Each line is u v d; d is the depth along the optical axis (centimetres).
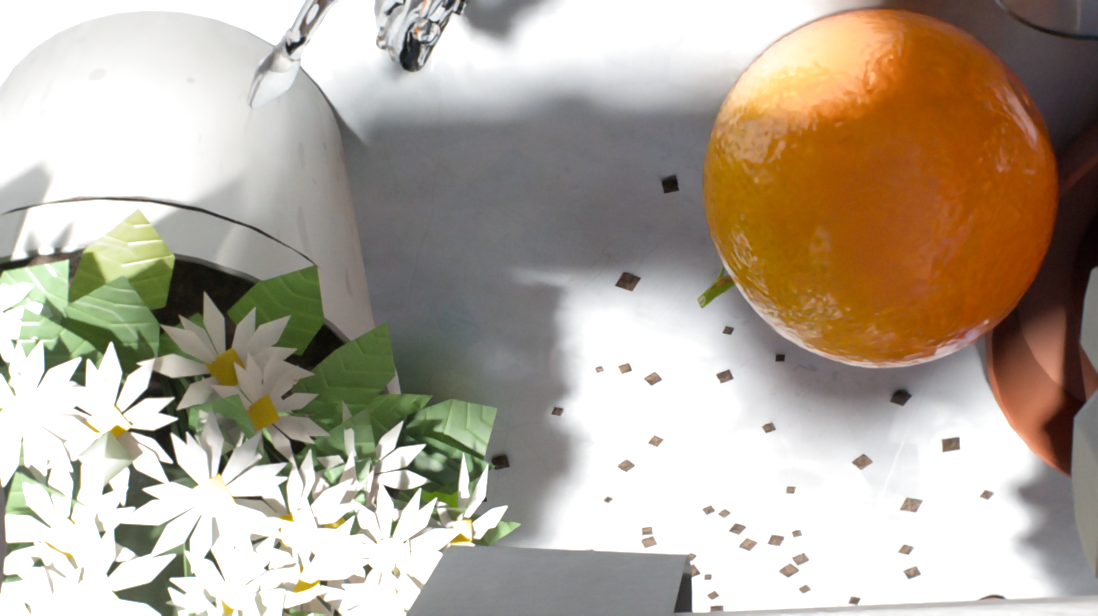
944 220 40.7
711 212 43.5
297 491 33.2
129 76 42.4
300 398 33.8
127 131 40.6
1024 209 41.6
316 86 46.4
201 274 39.2
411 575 34.6
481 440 38.3
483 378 53.1
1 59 45.7
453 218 49.5
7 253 37.0
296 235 40.2
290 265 38.5
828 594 59.6
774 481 56.3
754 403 54.2
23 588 31.5
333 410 36.5
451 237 49.9
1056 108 48.2
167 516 31.9
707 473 55.9
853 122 40.8
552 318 51.8
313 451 34.7
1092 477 11.3
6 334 33.2
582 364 52.9
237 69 43.8
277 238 39.5
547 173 48.7
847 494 56.8
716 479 56.1
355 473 34.5
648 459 55.4
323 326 40.5
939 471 56.3
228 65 43.8
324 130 45.2
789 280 41.9
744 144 42.2
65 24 45.2
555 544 57.5
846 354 43.2
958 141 40.8
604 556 6.5
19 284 33.6
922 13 43.6
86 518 31.9
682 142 48.3
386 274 50.5
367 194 48.8
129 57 43.1
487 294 51.2
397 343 52.1
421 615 5.9
